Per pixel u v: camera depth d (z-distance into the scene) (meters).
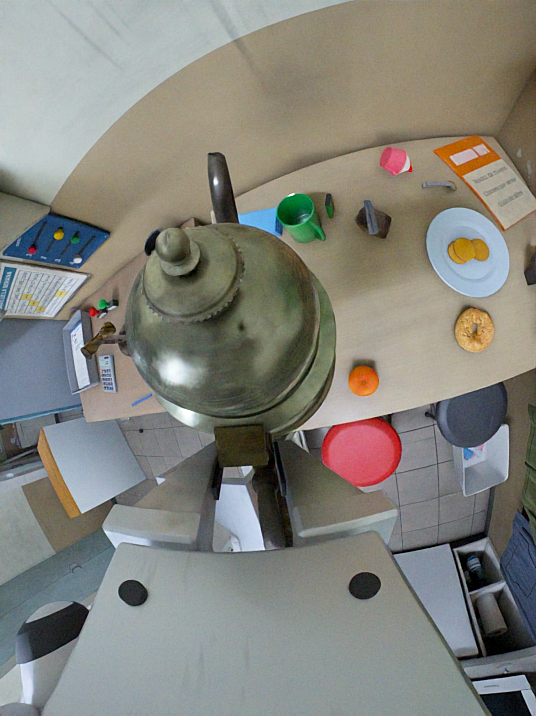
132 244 0.615
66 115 0.137
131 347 0.057
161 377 0.055
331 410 0.499
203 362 0.053
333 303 0.489
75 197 0.328
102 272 0.685
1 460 1.435
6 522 0.705
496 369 0.380
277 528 0.073
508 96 0.166
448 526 1.010
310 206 0.441
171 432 1.620
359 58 0.183
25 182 0.193
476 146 0.333
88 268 0.619
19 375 0.594
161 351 0.053
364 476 0.756
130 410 0.718
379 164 0.434
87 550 1.226
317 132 0.390
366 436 0.753
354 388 0.438
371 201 0.449
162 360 0.053
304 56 0.183
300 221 0.497
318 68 0.212
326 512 0.054
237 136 0.364
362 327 0.472
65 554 1.045
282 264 0.060
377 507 0.054
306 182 0.493
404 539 1.102
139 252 0.674
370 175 0.444
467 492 0.819
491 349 0.384
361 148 0.454
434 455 1.062
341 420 0.493
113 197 0.398
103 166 0.296
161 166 0.377
